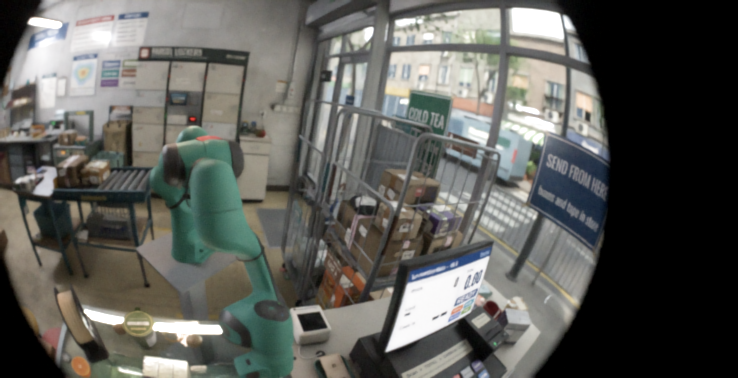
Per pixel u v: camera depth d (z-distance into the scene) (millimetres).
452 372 428
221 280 2055
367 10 2174
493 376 392
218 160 525
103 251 1911
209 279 2030
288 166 4080
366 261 1153
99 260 1779
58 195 1279
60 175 1306
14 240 1275
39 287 1080
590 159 540
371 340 613
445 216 1149
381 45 2100
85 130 2876
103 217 1800
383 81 2286
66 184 1349
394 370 456
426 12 1623
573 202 651
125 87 2905
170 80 2685
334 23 2915
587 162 563
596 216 471
